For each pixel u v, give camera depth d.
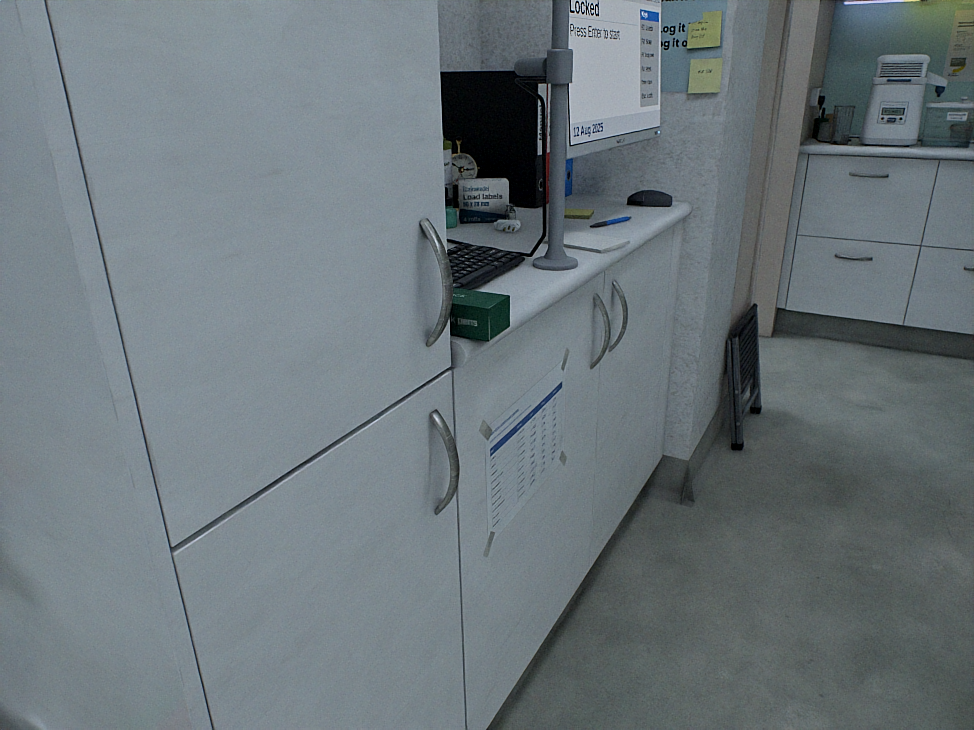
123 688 0.670
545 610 1.418
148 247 0.503
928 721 1.399
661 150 1.812
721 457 2.365
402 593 0.906
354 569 0.802
